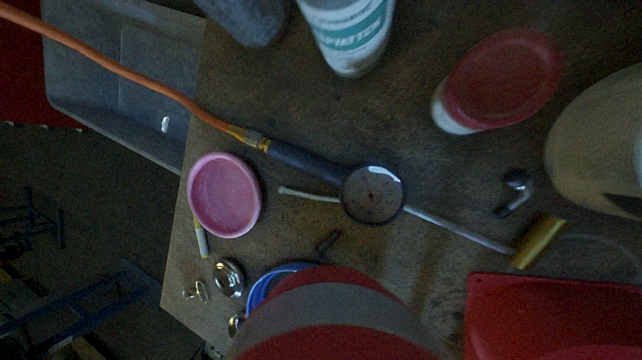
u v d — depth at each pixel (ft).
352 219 0.629
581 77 0.521
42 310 4.888
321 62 0.717
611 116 0.419
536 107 0.427
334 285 0.197
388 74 0.658
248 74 0.816
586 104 0.487
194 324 1.268
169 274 1.249
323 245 0.812
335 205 0.807
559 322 0.490
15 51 2.053
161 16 1.472
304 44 0.724
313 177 0.813
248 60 0.805
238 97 0.852
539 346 0.475
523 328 0.526
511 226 0.632
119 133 1.927
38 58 2.195
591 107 0.470
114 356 8.126
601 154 0.432
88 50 0.743
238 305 1.104
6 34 1.971
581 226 0.578
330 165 0.712
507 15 0.542
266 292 1.008
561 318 0.497
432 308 0.764
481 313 0.655
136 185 5.562
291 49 0.742
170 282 1.262
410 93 0.649
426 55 0.616
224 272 0.985
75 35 2.033
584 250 0.587
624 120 0.395
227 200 0.946
